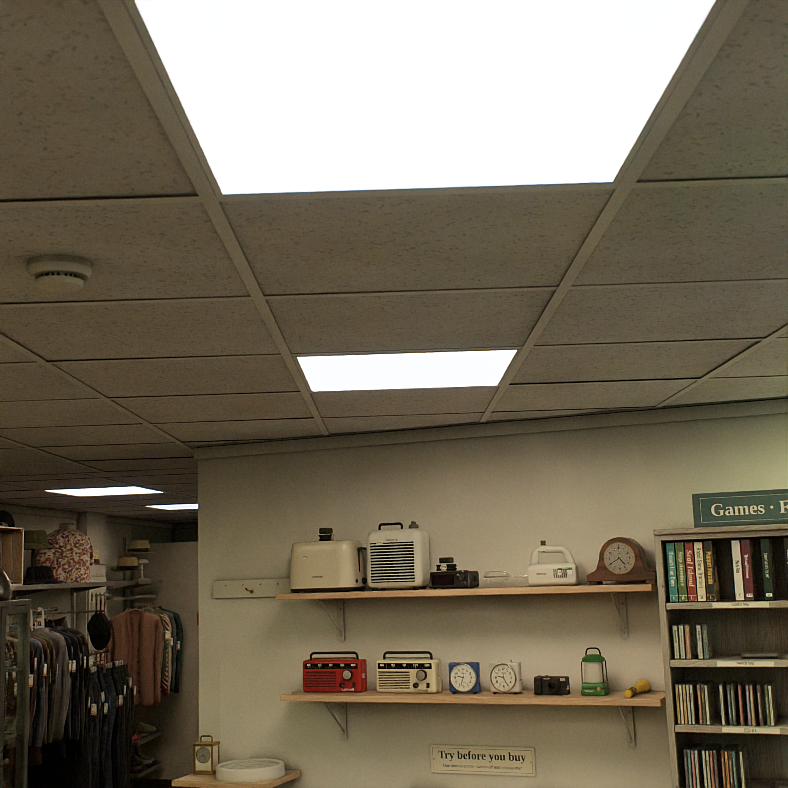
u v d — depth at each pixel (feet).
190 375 10.088
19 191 5.225
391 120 4.507
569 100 4.373
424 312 7.915
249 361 9.564
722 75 4.244
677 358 10.077
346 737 14.232
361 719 14.213
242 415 12.711
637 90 4.303
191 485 22.267
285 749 14.557
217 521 15.384
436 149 4.835
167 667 30.853
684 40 3.903
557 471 13.668
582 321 8.408
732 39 3.960
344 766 14.218
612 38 3.869
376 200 5.508
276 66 3.994
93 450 15.710
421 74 4.098
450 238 6.157
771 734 12.264
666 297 7.740
